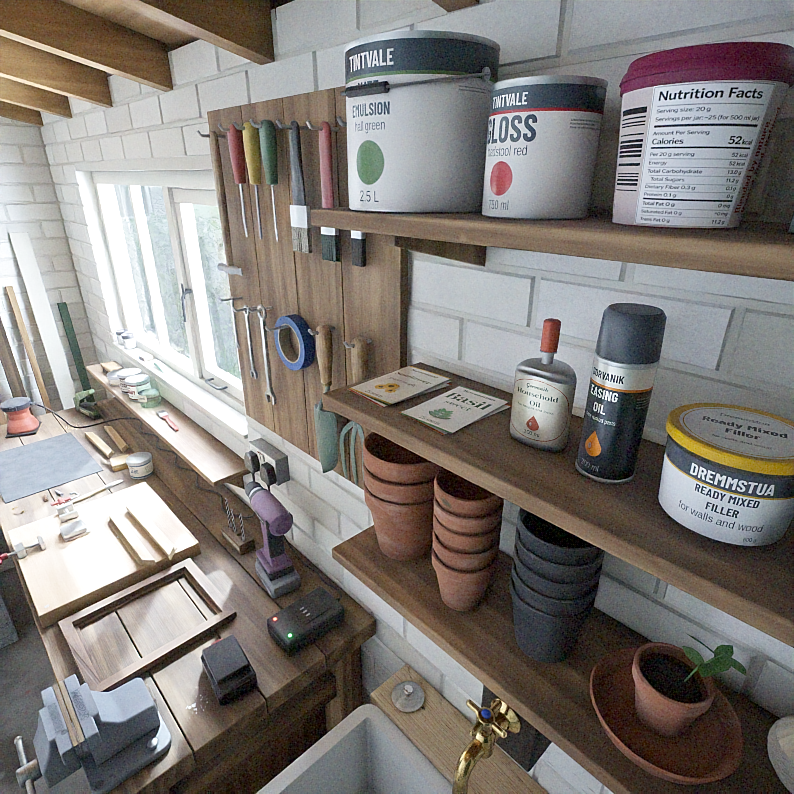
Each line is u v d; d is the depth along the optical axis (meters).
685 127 0.350
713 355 0.515
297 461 1.259
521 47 0.571
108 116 1.546
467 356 0.755
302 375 1.085
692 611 0.607
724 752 0.522
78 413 2.180
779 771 0.485
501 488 0.505
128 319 2.208
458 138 0.511
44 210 2.252
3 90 1.658
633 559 0.418
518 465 0.529
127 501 1.524
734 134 0.346
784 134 0.433
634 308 0.455
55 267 2.342
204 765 1.039
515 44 0.575
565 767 0.848
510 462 0.535
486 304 0.704
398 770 0.994
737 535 0.404
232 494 1.630
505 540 0.804
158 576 1.267
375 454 0.782
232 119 1.009
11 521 1.498
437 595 0.722
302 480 1.269
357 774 1.066
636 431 0.476
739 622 0.570
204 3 0.795
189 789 1.000
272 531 1.134
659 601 0.641
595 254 0.372
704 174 0.358
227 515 1.529
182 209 1.515
